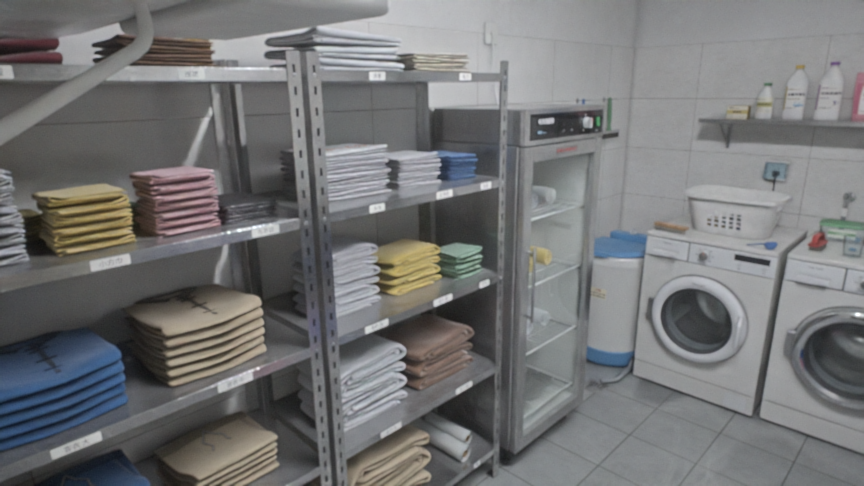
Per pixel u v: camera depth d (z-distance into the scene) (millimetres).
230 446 1523
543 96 2756
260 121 1700
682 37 3150
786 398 2549
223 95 1597
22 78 934
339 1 472
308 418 1820
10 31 659
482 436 2393
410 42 2071
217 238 1235
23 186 1302
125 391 1275
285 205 1538
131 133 1447
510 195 2012
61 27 610
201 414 1742
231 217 1324
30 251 1119
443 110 2157
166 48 1168
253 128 1688
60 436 1110
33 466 1056
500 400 2268
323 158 1394
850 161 2724
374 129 2026
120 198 1150
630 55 3326
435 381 2022
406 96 2107
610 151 3372
